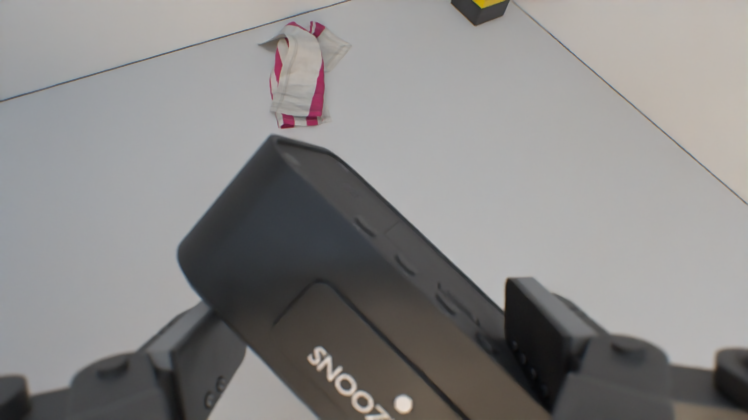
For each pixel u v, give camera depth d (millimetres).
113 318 371
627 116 598
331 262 90
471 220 473
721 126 527
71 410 60
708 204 533
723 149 537
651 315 443
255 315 94
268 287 93
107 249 402
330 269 90
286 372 93
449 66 602
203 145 477
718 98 516
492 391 85
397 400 88
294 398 358
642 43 562
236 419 344
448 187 492
